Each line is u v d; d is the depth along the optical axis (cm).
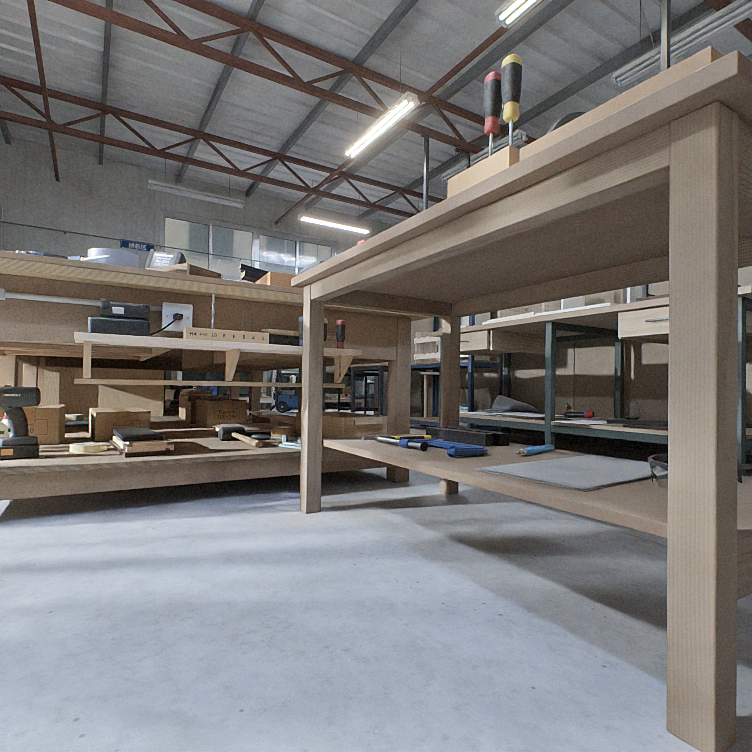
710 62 49.9
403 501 160.3
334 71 488.7
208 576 95.0
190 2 380.3
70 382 316.0
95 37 442.8
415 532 126.1
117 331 129.1
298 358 218.6
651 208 80.9
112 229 686.0
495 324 297.0
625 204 79.3
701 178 51.7
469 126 585.4
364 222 903.7
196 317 152.8
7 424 161.7
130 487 144.0
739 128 53.7
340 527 129.5
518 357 385.4
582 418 300.6
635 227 90.4
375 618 78.8
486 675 63.6
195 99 536.3
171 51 459.6
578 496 73.2
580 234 94.9
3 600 83.1
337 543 116.2
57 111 564.8
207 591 88.1
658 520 60.3
